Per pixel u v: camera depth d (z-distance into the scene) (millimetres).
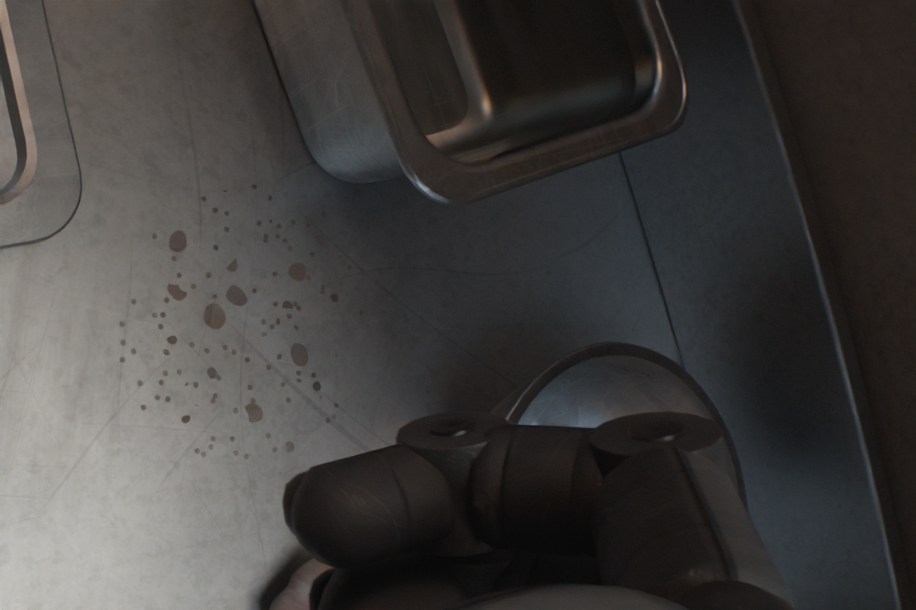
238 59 509
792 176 512
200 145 498
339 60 457
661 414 150
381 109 420
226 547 493
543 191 575
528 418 550
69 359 469
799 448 556
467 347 550
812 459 551
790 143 512
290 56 492
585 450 145
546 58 528
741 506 125
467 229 554
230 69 507
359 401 523
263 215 509
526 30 531
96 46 481
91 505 470
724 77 524
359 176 499
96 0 482
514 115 548
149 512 480
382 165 471
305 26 471
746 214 540
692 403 529
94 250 476
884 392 522
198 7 502
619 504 130
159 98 492
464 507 155
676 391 529
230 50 507
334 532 152
